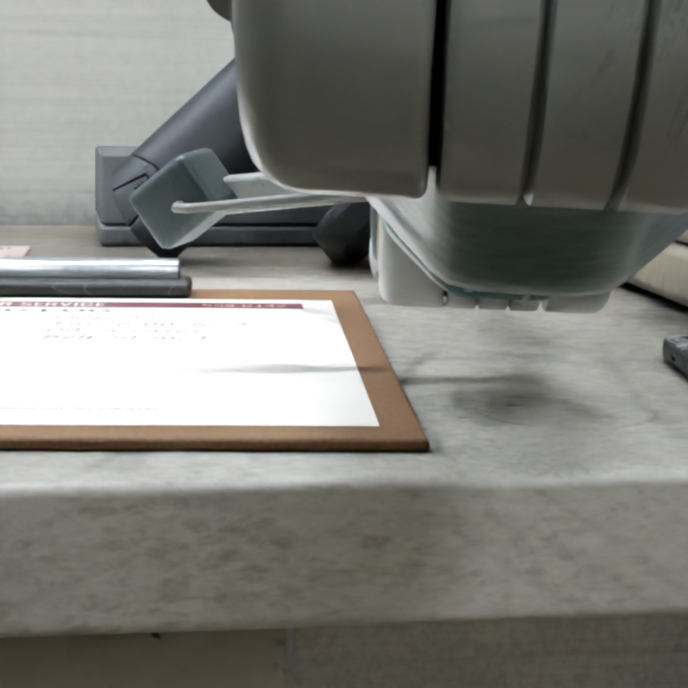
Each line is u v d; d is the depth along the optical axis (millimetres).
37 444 518
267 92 243
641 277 845
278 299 803
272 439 522
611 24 232
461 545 500
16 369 621
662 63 235
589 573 507
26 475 490
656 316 800
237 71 246
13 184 1156
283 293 823
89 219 1167
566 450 531
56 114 1154
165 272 809
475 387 627
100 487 483
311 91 242
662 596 511
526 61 236
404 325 763
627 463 516
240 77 246
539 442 541
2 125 1149
